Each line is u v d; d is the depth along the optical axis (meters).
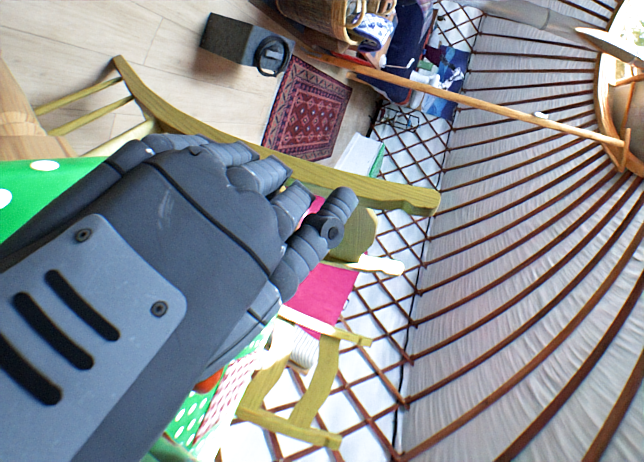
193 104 0.759
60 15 0.240
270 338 0.713
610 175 1.542
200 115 0.806
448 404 0.818
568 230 1.499
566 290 1.083
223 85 0.922
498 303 1.424
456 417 0.710
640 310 0.637
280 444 0.485
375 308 1.873
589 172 1.791
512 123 3.182
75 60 0.292
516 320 1.174
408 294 2.173
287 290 0.054
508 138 3.112
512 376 0.798
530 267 1.523
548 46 3.066
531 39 3.351
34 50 0.198
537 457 0.350
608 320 0.725
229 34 0.729
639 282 0.743
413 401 0.950
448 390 0.925
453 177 3.626
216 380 0.151
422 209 0.365
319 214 0.086
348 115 2.972
